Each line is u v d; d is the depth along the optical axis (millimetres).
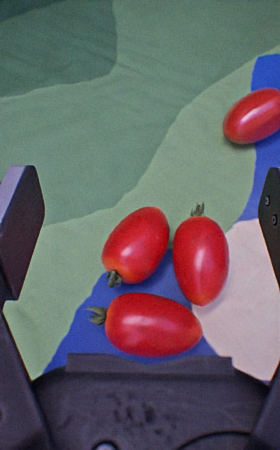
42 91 414
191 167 389
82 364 69
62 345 315
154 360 315
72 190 370
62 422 60
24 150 384
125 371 68
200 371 68
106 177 378
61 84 419
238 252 356
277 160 399
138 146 394
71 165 381
